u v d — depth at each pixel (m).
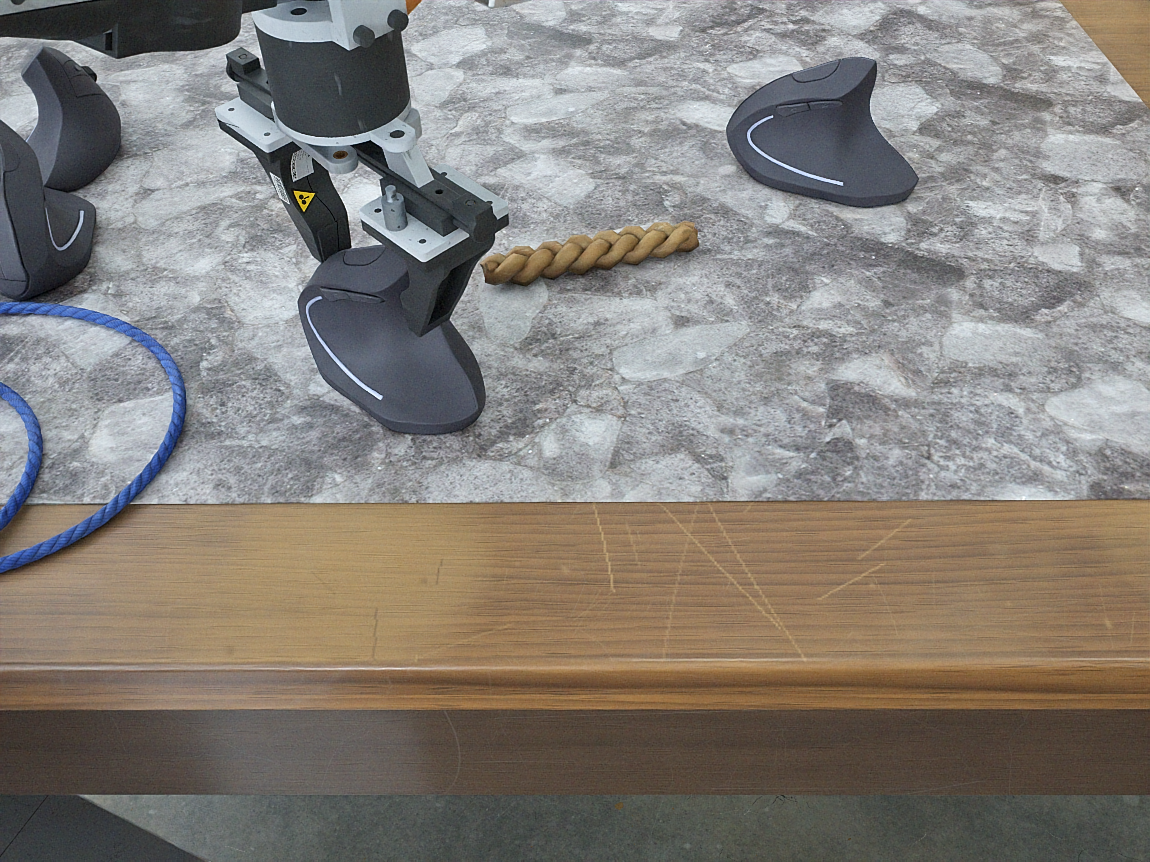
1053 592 0.475
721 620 0.467
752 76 0.854
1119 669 0.449
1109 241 0.675
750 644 0.458
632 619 0.468
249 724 0.549
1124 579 0.480
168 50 0.361
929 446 0.543
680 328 0.617
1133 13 0.934
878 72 0.855
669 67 0.868
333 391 0.581
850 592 0.477
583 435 0.553
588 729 0.548
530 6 0.965
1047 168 0.742
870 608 0.470
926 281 0.647
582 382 0.583
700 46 0.897
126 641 0.464
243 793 0.586
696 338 0.610
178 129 0.805
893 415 0.560
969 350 0.598
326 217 0.569
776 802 1.205
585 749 0.558
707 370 0.589
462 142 0.783
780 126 0.713
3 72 0.883
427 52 0.897
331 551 0.500
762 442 0.547
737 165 0.752
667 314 0.627
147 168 0.763
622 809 1.202
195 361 0.602
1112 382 0.576
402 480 0.531
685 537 0.502
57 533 0.511
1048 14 0.933
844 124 0.707
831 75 0.692
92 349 0.612
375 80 0.464
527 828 1.187
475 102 0.829
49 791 0.586
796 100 0.698
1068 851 1.158
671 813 1.197
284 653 0.458
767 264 0.662
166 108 0.830
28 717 0.548
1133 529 0.501
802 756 0.560
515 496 0.522
